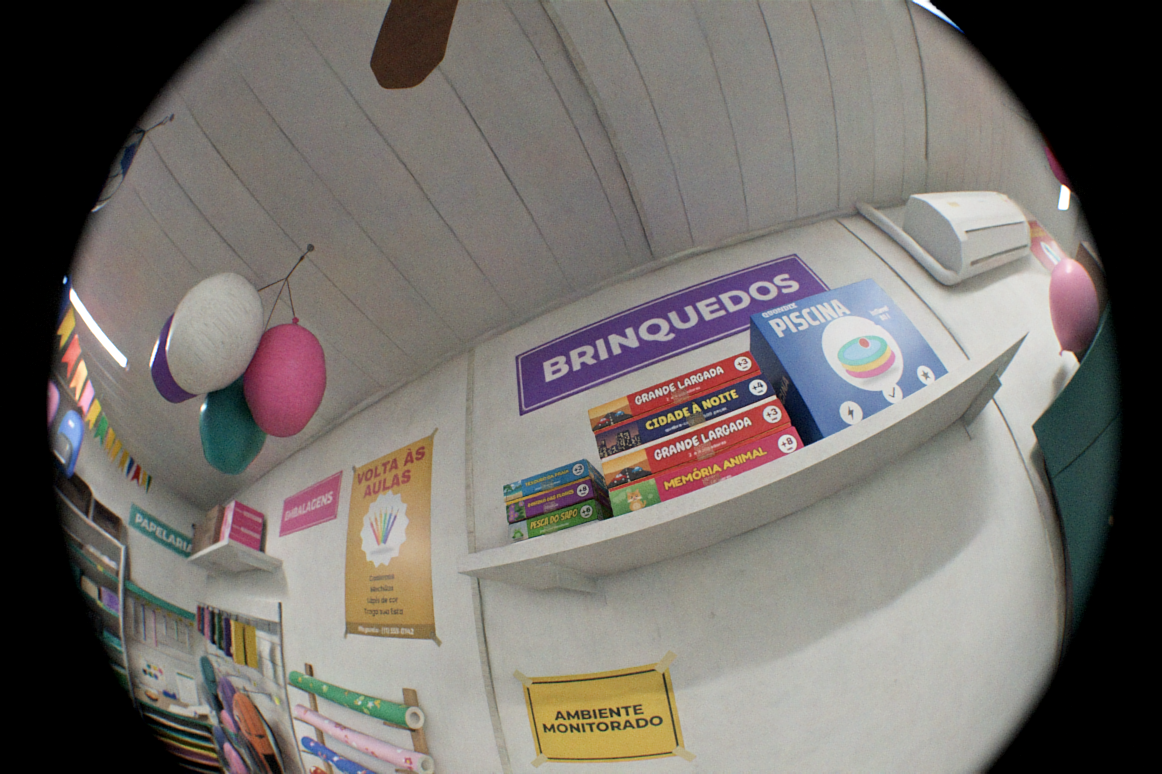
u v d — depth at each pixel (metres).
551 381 0.927
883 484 0.500
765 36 0.388
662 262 0.992
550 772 0.433
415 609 0.731
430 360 1.168
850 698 0.330
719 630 0.507
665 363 0.829
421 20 0.194
